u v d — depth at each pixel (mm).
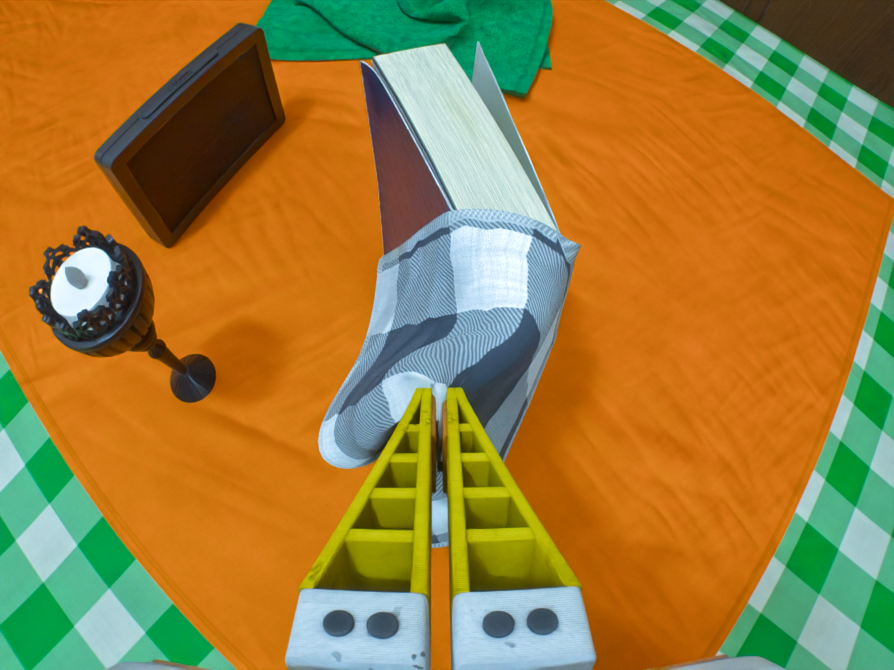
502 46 435
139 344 236
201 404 310
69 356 317
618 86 444
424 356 131
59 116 415
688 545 286
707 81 462
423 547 77
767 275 368
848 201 412
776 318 352
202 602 262
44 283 188
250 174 383
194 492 288
